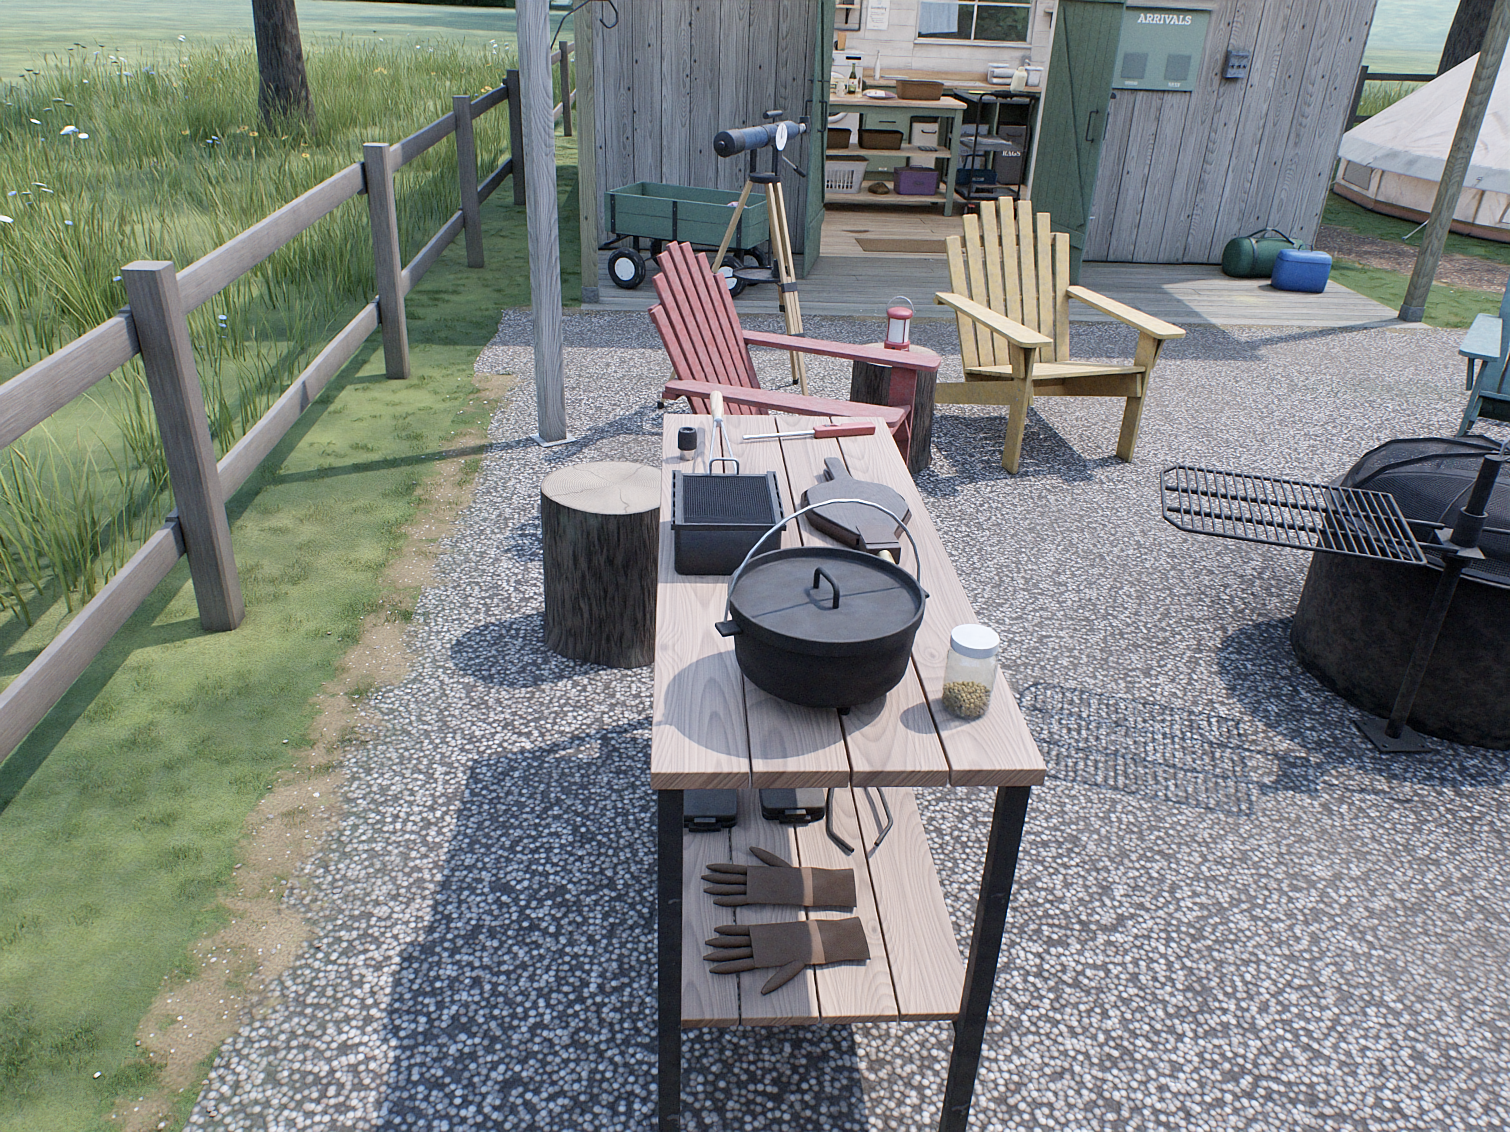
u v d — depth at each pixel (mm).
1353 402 5494
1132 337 6389
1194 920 2349
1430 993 2200
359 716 2867
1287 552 3953
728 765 1434
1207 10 7380
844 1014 1729
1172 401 5395
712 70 7377
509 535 3825
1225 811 2670
